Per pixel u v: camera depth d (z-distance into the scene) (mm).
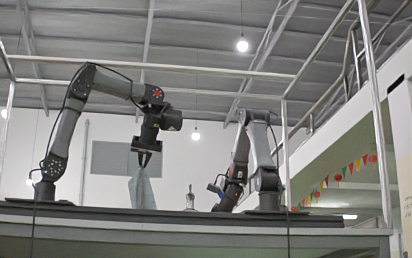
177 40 13938
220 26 13183
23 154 16656
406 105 4759
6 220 1314
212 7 12666
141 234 1371
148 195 1732
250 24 13309
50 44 13933
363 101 5702
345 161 7226
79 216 1363
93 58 14613
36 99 16644
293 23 13224
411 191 4559
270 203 1511
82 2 12348
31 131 16980
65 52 14340
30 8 12488
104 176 16894
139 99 1672
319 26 13330
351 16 12933
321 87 16210
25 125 17014
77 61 2344
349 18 12994
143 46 13952
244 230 1409
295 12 12799
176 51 14411
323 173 7797
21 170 16458
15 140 16771
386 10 12656
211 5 12576
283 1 12340
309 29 13468
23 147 16738
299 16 12974
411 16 11778
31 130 16992
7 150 16602
